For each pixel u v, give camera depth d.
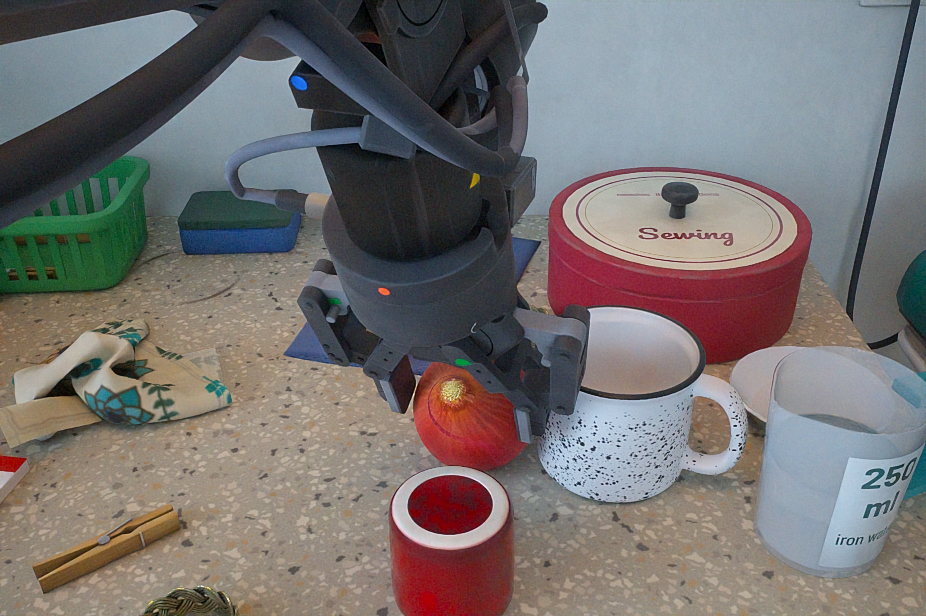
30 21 0.145
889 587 0.432
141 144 0.786
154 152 0.789
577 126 0.766
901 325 0.861
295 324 0.650
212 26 0.161
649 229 0.619
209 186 0.805
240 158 0.319
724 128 0.763
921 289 0.677
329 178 0.314
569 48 0.731
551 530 0.468
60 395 0.571
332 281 0.416
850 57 0.728
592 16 0.717
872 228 0.808
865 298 0.847
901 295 0.704
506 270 0.358
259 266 0.729
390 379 0.458
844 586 0.433
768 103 0.750
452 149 0.224
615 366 0.531
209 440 0.537
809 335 0.626
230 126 0.775
